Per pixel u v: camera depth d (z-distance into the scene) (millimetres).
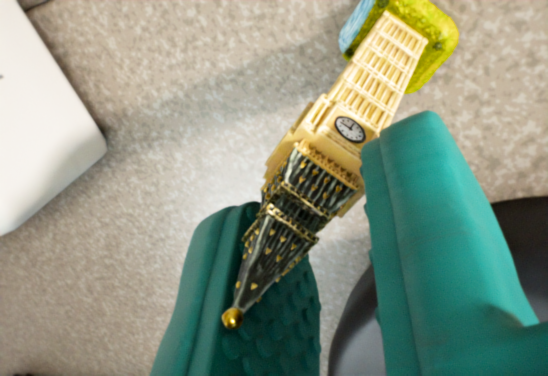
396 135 69
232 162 184
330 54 146
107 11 168
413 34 126
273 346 71
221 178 190
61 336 320
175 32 162
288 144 85
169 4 157
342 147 81
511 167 145
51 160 173
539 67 127
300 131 82
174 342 64
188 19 158
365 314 166
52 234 257
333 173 80
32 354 354
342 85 97
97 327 295
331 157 83
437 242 51
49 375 363
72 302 289
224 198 196
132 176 209
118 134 198
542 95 131
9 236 274
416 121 70
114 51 176
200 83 170
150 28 165
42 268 280
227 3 150
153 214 218
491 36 128
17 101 166
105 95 189
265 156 177
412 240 53
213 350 60
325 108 88
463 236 51
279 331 73
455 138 146
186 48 164
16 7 172
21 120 167
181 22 159
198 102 174
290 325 78
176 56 167
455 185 59
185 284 74
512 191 149
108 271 256
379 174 66
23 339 345
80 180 224
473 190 64
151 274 243
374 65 108
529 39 125
